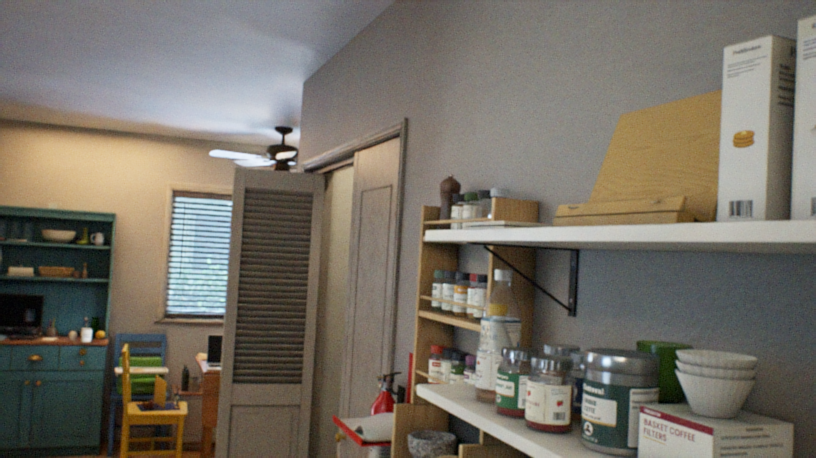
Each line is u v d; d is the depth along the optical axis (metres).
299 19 2.889
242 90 4.275
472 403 1.299
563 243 1.105
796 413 0.956
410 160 2.356
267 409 3.570
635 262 1.279
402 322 2.327
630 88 1.325
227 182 6.453
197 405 5.960
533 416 1.113
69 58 3.739
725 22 1.119
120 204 6.151
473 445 1.532
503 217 1.562
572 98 1.500
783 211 0.780
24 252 5.889
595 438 1.011
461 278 1.775
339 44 3.207
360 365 2.710
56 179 5.988
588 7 1.467
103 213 5.843
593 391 1.019
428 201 2.190
